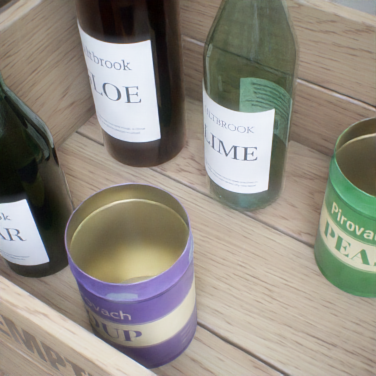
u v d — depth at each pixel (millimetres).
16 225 415
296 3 446
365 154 435
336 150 406
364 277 428
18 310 297
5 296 301
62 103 532
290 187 514
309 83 492
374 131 418
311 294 451
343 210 394
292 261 469
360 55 445
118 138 509
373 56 439
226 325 438
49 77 503
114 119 493
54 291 462
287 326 436
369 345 424
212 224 494
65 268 474
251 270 466
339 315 439
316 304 445
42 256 446
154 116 487
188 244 354
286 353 423
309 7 442
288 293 452
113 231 414
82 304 454
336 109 492
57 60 503
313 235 483
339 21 436
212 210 503
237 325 438
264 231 487
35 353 335
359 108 478
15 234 422
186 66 560
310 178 519
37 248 438
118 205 397
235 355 424
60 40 496
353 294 447
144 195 390
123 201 396
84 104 559
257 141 434
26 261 448
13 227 416
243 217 497
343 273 436
